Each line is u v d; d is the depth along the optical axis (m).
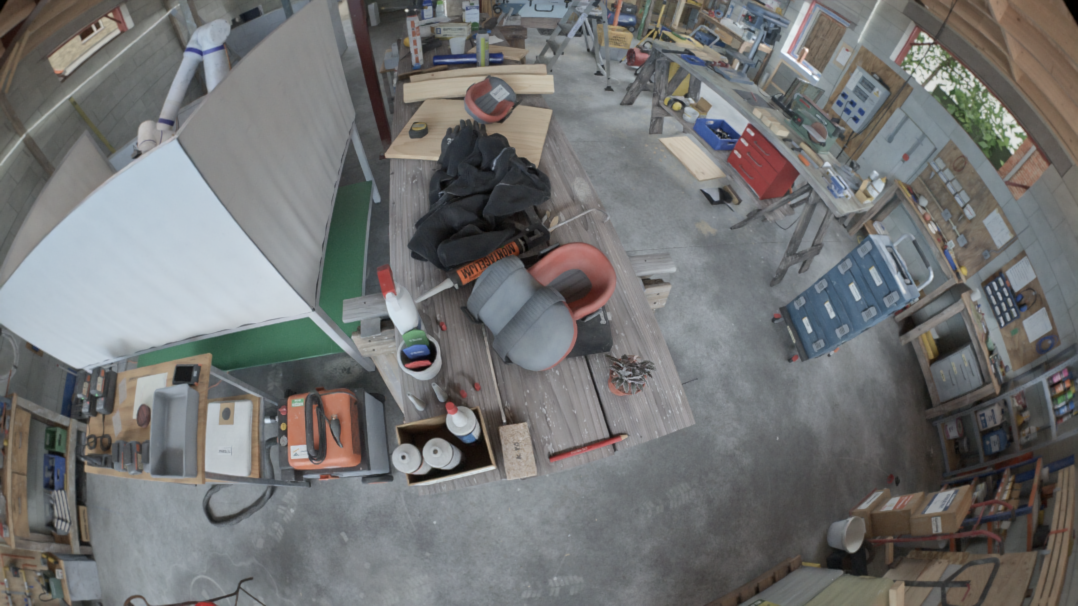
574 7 2.441
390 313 0.683
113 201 0.357
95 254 0.418
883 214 2.357
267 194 0.748
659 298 1.076
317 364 1.673
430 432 0.741
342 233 1.772
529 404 0.792
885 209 2.313
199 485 1.266
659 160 2.629
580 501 1.508
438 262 0.916
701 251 2.220
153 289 0.648
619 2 3.563
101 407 0.615
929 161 1.623
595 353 0.840
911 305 2.026
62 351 0.589
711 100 3.407
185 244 0.584
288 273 0.873
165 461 0.663
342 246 1.734
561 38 3.847
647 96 3.181
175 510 1.155
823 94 2.642
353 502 1.402
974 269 1.390
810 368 1.906
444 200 0.981
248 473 1.011
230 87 0.489
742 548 1.414
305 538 1.282
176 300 0.738
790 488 1.559
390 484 1.464
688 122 2.442
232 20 2.791
